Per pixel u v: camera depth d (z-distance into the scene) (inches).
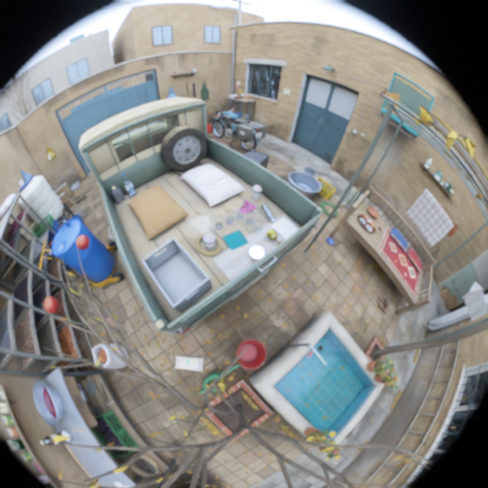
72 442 16.73
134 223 60.76
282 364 52.41
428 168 51.48
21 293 33.90
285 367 51.29
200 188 63.22
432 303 72.78
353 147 103.17
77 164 114.50
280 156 140.35
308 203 51.66
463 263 45.37
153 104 52.90
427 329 63.65
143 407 52.60
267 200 67.16
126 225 60.37
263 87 155.24
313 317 73.38
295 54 64.13
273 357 65.93
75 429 20.26
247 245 56.44
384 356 61.19
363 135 86.44
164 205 57.14
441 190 48.95
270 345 68.47
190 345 67.85
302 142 151.29
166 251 49.68
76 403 27.13
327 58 49.86
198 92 135.29
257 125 112.07
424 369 43.34
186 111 56.75
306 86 93.49
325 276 83.88
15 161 37.69
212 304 40.64
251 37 65.31
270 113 145.27
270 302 77.39
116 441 32.79
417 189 71.04
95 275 68.13
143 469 29.41
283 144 156.34
